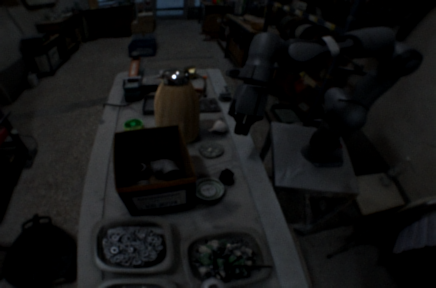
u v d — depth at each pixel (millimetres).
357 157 1669
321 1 1232
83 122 2097
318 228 1475
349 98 796
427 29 911
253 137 2103
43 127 2010
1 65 2063
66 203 1453
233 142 917
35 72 2797
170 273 541
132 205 598
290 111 2300
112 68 2990
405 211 774
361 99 730
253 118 690
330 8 1198
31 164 1649
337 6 1094
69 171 1660
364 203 1110
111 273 517
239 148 890
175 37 4153
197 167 814
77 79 2745
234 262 522
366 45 517
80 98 2403
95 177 738
